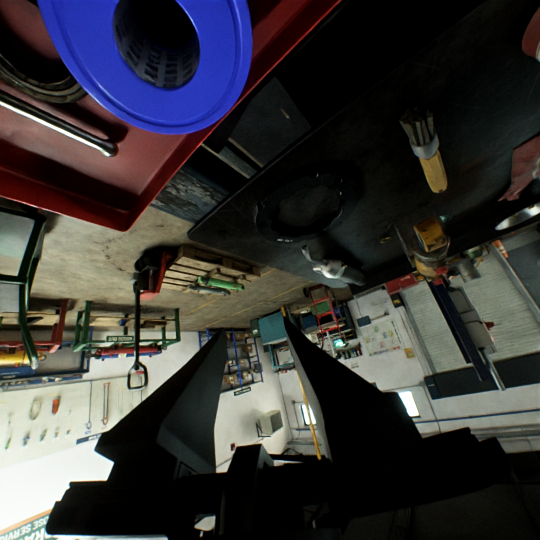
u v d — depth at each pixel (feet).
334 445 0.204
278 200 1.078
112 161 0.757
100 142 0.642
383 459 0.187
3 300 3.641
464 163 1.160
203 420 0.324
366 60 1.930
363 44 1.803
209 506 0.245
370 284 2.943
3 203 3.961
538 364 12.718
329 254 1.948
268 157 3.365
